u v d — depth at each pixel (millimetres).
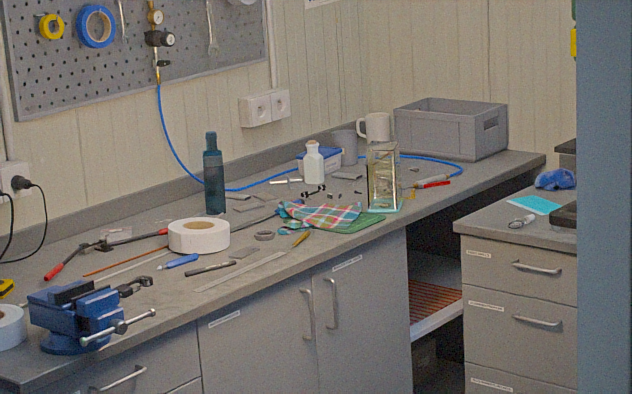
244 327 2854
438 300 3708
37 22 3077
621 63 568
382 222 3188
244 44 3657
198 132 3587
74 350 2455
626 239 589
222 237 3036
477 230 3270
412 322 3550
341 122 4090
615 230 592
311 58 3929
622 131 576
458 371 4120
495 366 3385
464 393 3952
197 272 2879
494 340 3364
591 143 589
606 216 593
